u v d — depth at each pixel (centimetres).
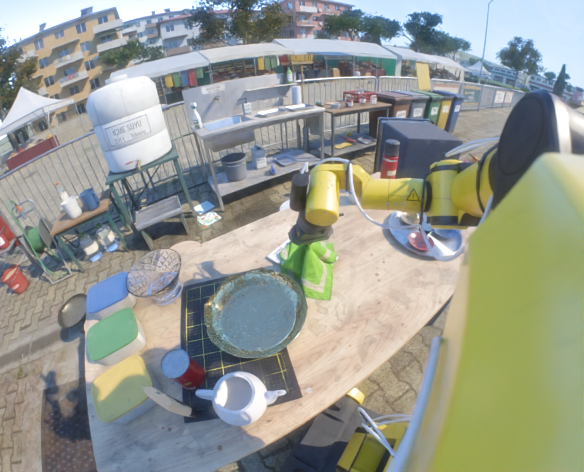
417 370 112.5
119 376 44.1
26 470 44.6
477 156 351.6
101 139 160.3
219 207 255.4
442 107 385.0
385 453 37.9
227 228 224.6
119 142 163.5
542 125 11.7
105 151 169.9
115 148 165.5
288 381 51.3
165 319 65.7
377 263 80.3
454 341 8.6
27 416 71.9
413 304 66.0
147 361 54.3
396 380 110.0
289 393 48.9
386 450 38.5
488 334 5.9
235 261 84.9
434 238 87.3
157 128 184.9
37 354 110.1
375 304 67.5
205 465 34.9
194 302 70.8
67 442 69.8
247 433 41.5
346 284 74.3
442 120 409.6
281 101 273.9
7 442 51.4
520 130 15.0
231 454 37.4
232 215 241.9
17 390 83.0
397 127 187.4
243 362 55.5
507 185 16.3
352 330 61.6
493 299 6.7
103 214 173.3
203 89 217.0
